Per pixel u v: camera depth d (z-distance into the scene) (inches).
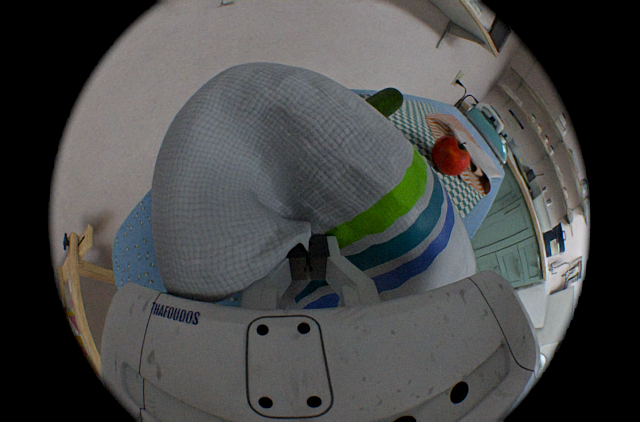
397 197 2.71
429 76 19.20
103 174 7.23
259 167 3.14
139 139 9.26
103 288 12.72
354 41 11.57
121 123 5.94
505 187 26.65
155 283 4.37
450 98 27.25
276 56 11.06
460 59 14.07
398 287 3.48
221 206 2.35
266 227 2.59
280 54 11.00
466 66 15.79
